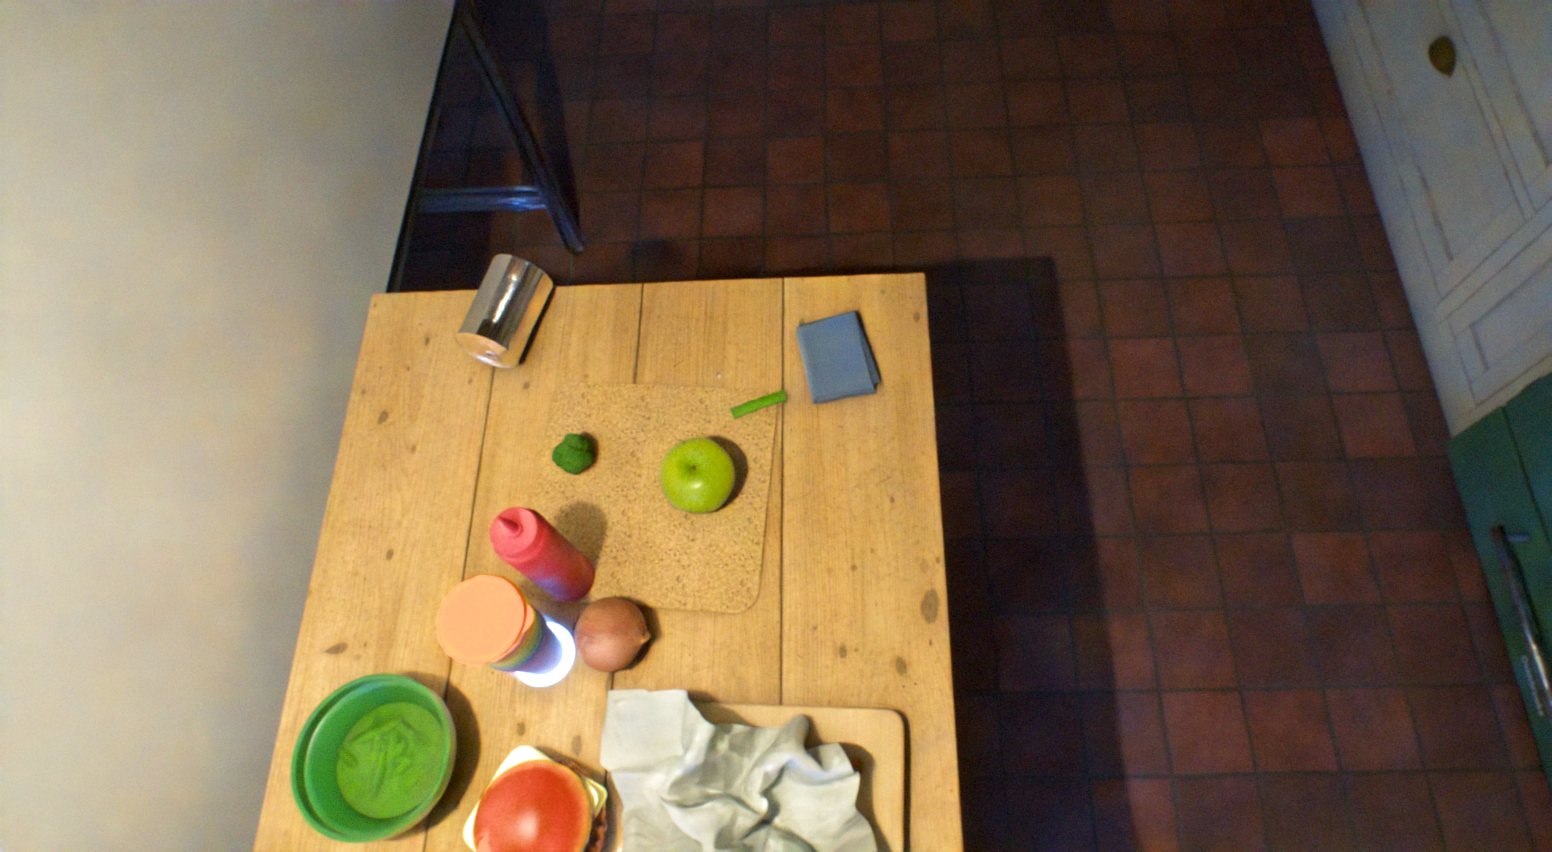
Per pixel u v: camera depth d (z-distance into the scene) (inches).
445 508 39.48
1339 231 84.54
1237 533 73.52
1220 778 66.25
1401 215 78.73
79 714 29.43
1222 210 86.12
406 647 37.10
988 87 93.63
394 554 38.75
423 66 53.73
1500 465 65.35
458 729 35.69
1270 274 83.05
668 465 36.85
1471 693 67.66
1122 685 69.25
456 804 34.56
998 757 67.65
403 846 34.05
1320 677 68.70
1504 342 67.07
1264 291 82.37
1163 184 87.66
